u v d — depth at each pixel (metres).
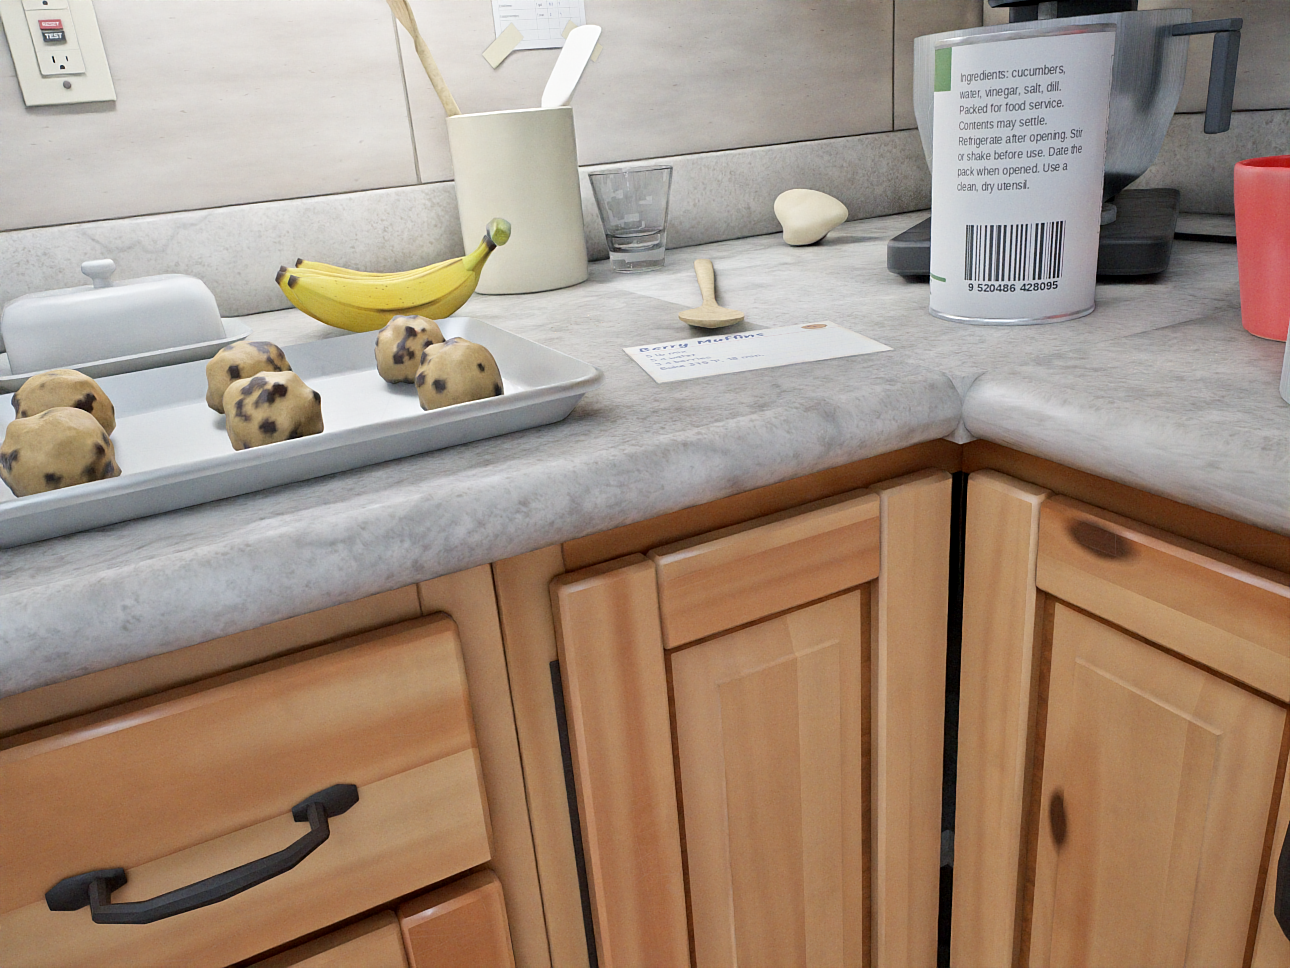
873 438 0.537
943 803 0.841
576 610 0.502
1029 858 0.643
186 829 0.441
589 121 1.066
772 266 0.966
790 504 0.574
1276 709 0.463
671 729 0.568
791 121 1.178
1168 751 0.513
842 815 0.647
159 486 0.438
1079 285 0.650
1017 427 0.526
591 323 0.779
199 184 0.914
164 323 0.751
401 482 0.465
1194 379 0.512
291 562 0.412
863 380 0.562
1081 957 0.607
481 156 0.894
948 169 0.651
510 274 0.928
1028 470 0.579
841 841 0.649
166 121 0.889
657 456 0.485
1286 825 0.461
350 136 0.962
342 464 0.482
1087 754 0.563
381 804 0.483
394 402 0.598
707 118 1.128
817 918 0.660
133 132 0.879
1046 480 0.569
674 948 0.604
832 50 1.177
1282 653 0.443
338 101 0.948
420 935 0.515
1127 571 0.508
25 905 0.418
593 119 1.067
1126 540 0.504
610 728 0.534
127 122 0.875
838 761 0.626
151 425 0.595
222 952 0.466
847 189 1.226
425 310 0.798
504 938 0.541
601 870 0.559
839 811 0.639
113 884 0.430
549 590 0.516
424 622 0.474
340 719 0.460
